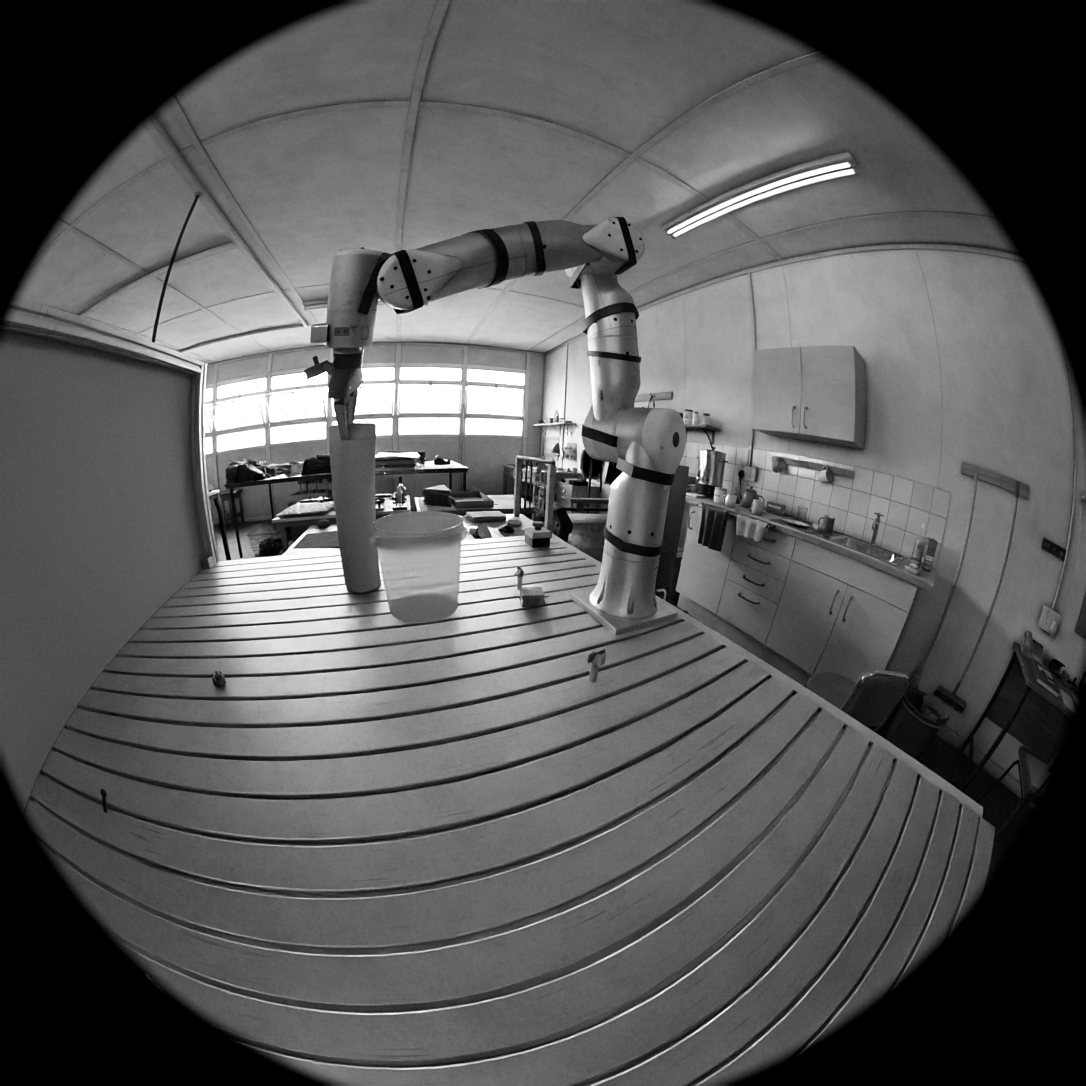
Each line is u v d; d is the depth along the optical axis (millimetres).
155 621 441
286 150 496
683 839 235
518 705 440
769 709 394
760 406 1823
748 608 1843
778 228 1080
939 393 696
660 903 163
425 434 5444
